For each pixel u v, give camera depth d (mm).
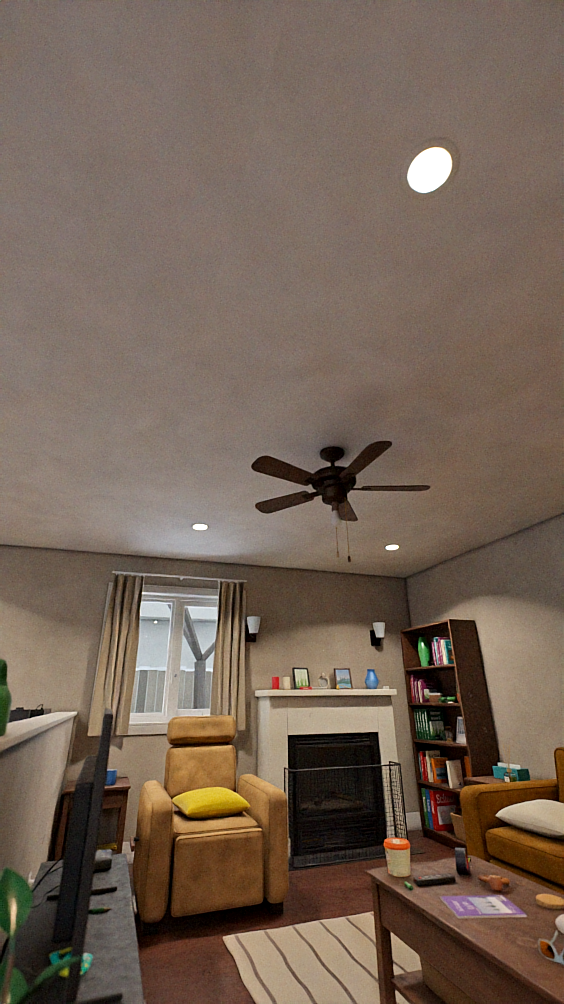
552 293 1586
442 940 1590
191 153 1169
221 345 1801
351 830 3830
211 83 1038
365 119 1104
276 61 1004
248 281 1526
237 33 962
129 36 965
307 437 2444
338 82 1038
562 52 997
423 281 1534
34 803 2013
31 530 3739
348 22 948
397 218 1332
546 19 949
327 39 972
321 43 977
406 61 1006
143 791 3113
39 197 1268
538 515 3540
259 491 3078
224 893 2582
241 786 3363
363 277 1516
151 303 1607
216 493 3101
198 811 2841
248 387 2045
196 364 1902
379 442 2044
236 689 4147
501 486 3042
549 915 1602
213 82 1036
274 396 2108
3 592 3934
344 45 981
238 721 4075
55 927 1114
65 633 3972
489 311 1656
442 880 1875
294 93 1056
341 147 1159
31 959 1276
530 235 1386
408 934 1755
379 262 1465
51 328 1711
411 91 1055
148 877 2503
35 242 1391
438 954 1600
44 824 2570
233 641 4311
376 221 1339
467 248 1423
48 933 1415
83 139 1138
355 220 1336
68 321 1680
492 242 1406
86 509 3339
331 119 1104
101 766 1161
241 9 929
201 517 3509
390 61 1006
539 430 2404
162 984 2036
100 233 1366
